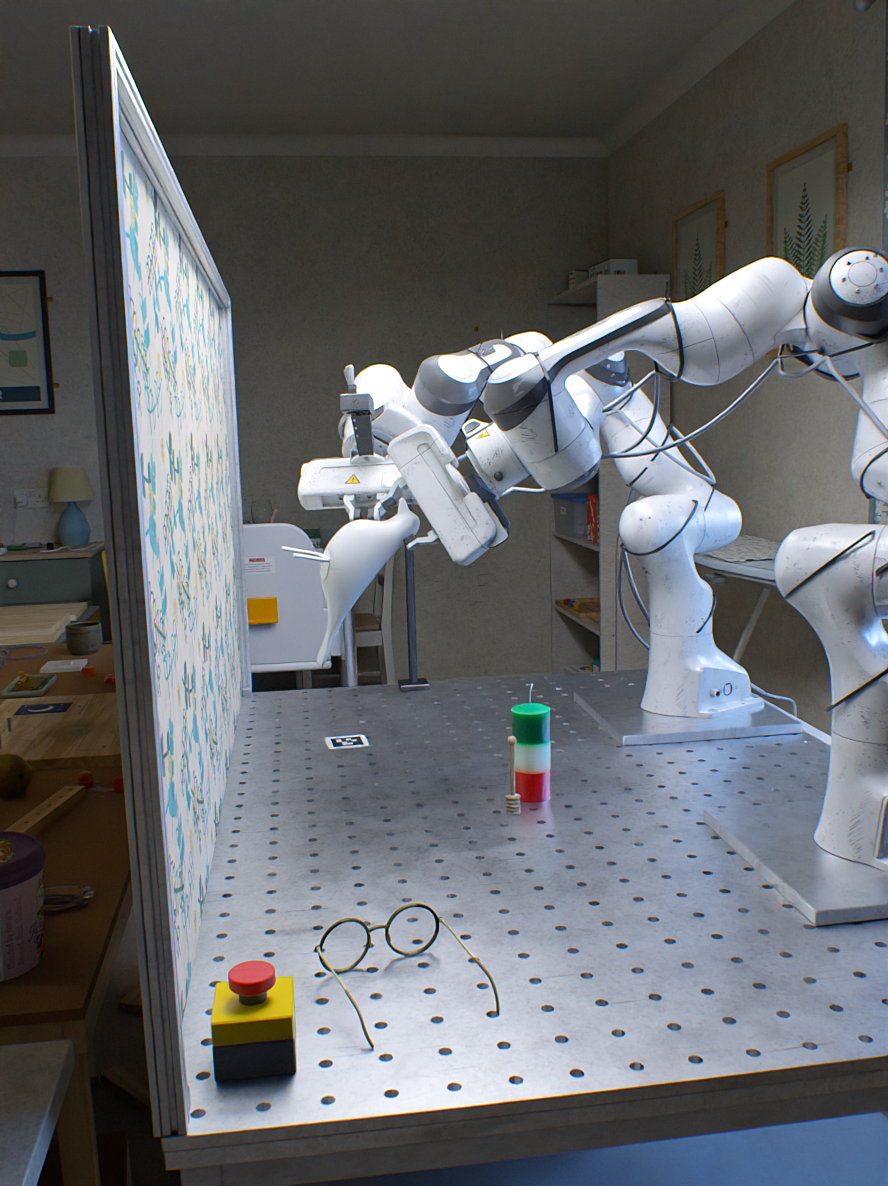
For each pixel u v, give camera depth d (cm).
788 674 329.6
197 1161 81.8
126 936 267.9
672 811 147.3
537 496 494.9
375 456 157.0
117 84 75.2
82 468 450.7
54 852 130.0
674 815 145.7
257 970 90.8
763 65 323.2
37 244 447.9
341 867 131.7
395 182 465.4
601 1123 87.2
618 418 193.0
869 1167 143.1
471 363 164.9
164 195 110.8
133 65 359.0
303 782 164.5
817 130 293.8
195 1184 83.2
